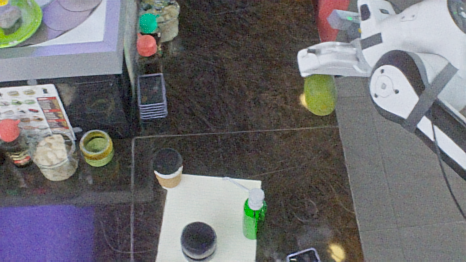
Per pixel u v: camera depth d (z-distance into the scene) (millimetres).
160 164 1216
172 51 1536
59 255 1206
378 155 2211
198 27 1587
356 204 2091
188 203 1284
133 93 1422
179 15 1613
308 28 1592
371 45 893
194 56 1527
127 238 1234
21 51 1101
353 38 970
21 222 1247
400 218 2060
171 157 1228
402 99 757
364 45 905
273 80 1485
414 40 830
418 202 2097
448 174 2166
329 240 1239
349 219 1267
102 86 1222
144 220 1259
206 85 1473
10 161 1336
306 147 1373
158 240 1233
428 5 811
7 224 1243
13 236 1227
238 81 1482
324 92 981
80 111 1291
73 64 1124
